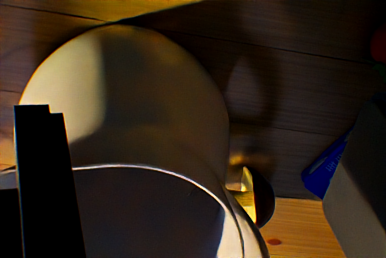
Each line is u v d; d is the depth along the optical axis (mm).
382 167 105
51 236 73
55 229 74
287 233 383
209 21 303
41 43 302
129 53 252
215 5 299
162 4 296
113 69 243
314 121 340
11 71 308
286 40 312
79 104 232
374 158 108
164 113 231
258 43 312
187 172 202
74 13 295
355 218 114
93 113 226
